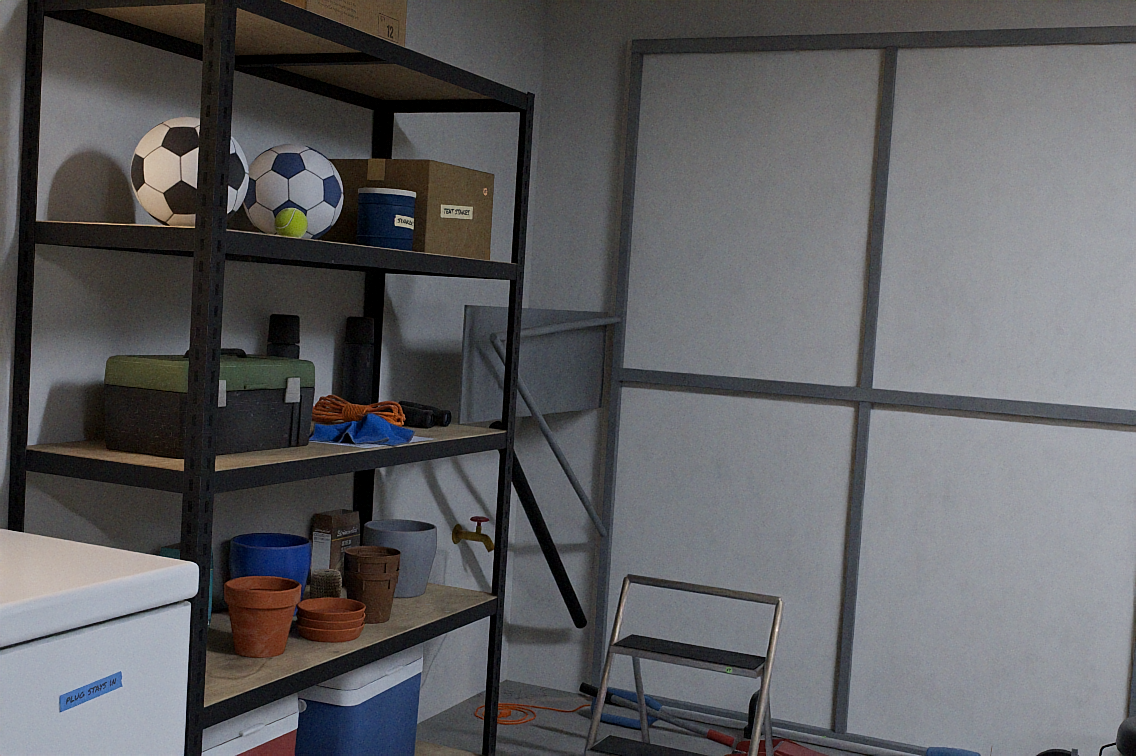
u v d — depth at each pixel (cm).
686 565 419.2
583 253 434.4
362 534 359.8
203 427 230.7
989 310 378.9
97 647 186.1
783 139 402.7
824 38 393.4
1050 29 367.1
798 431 403.1
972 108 379.5
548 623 443.1
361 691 299.9
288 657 272.0
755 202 406.8
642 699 341.3
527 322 378.0
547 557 404.3
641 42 417.6
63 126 255.6
